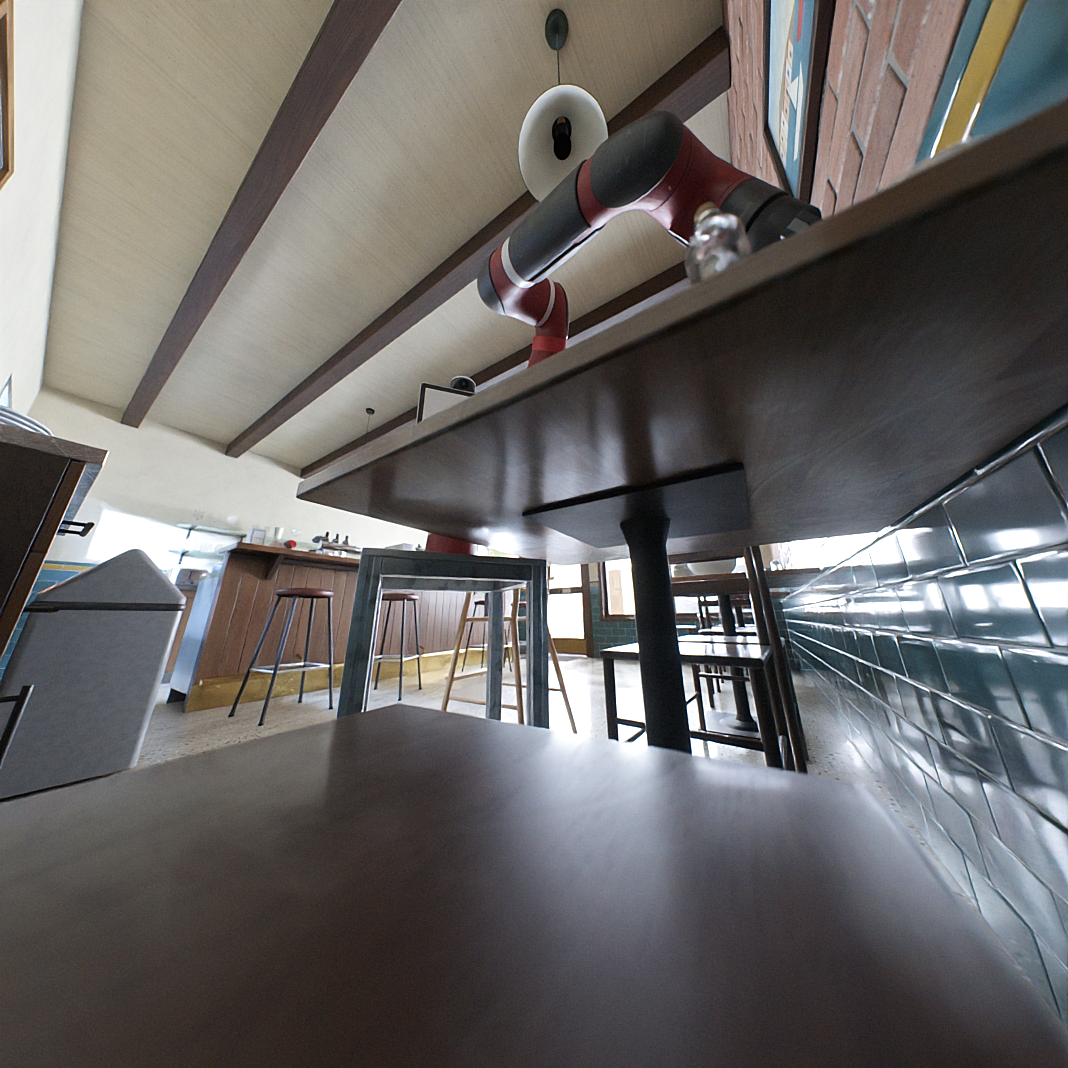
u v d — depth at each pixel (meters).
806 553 1.626
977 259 0.164
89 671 1.196
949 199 0.142
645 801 0.162
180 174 1.611
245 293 2.198
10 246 1.392
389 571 0.658
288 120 1.341
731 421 0.298
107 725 1.207
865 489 0.462
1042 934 0.452
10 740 0.560
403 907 0.103
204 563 3.721
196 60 1.285
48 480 0.615
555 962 0.086
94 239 1.880
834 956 0.087
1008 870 0.500
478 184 1.659
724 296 0.187
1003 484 0.369
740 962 0.086
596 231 0.499
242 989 0.081
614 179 0.425
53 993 0.080
